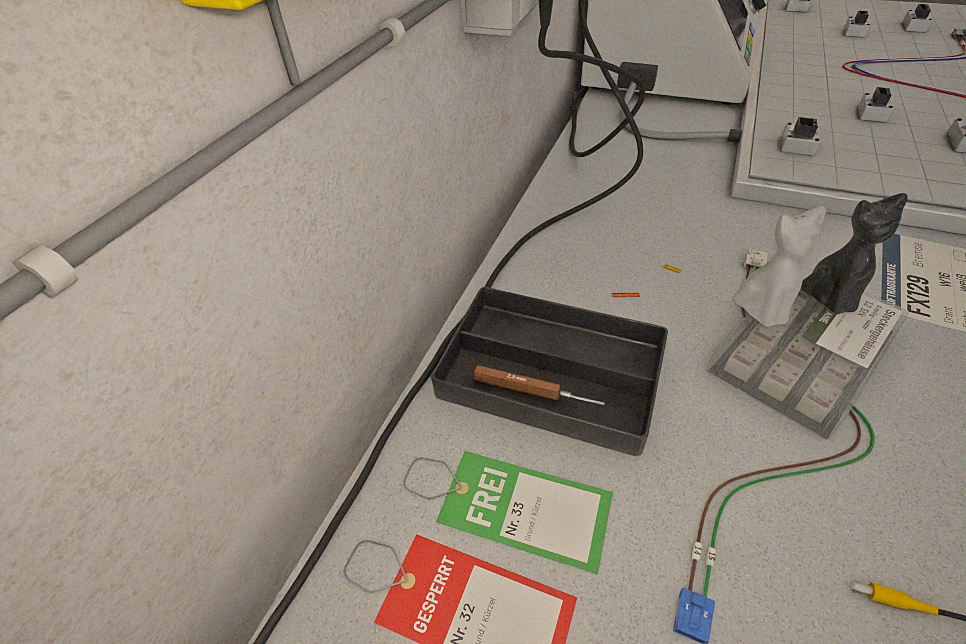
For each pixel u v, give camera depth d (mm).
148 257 251
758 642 342
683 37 820
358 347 459
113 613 283
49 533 238
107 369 245
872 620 348
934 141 711
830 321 491
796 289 465
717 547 384
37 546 235
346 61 337
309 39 315
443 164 530
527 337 531
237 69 272
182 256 269
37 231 204
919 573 366
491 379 481
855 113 776
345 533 404
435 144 502
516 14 482
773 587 364
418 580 377
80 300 226
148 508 288
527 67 697
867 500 404
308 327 384
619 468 431
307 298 374
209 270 287
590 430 432
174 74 241
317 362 406
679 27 813
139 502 281
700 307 554
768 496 409
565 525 400
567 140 815
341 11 335
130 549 283
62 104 202
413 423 470
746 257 594
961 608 351
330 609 367
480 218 670
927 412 455
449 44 480
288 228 338
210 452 322
